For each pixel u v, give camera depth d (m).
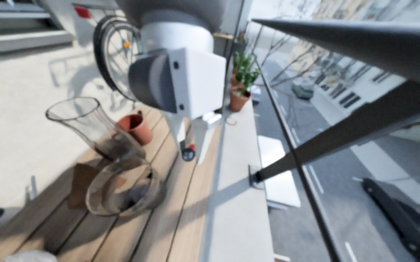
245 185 0.336
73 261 0.191
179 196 0.274
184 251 0.214
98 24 0.683
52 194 0.248
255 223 0.276
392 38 0.115
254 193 0.324
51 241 0.203
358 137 0.134
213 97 0.113
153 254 0.206
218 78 0.110
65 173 0.278
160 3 0.065
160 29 0.072
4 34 0.568
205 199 0.276
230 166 0.371
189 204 0.265
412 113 0.100
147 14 0.073
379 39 0.125
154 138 0.380
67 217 0.226
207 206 0.288
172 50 0.074
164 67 0.077
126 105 1.384
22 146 0.684
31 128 0.701
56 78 0.755
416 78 0.099
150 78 0.072
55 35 0.691
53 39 0.678
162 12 0.070
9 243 0.196
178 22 0.071
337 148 0.154
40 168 0.782
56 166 0.864
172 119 0.148
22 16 0.590
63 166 0.907
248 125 0.526
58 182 0.264
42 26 0.707
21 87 0.631
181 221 0.243
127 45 0.819
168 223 0.238
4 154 0.629
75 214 0.230
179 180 0.299
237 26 1.584
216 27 0.095
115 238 0.214
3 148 0.622
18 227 0.209
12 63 0.588
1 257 0.185
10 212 0.596
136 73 0.081
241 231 0.263
